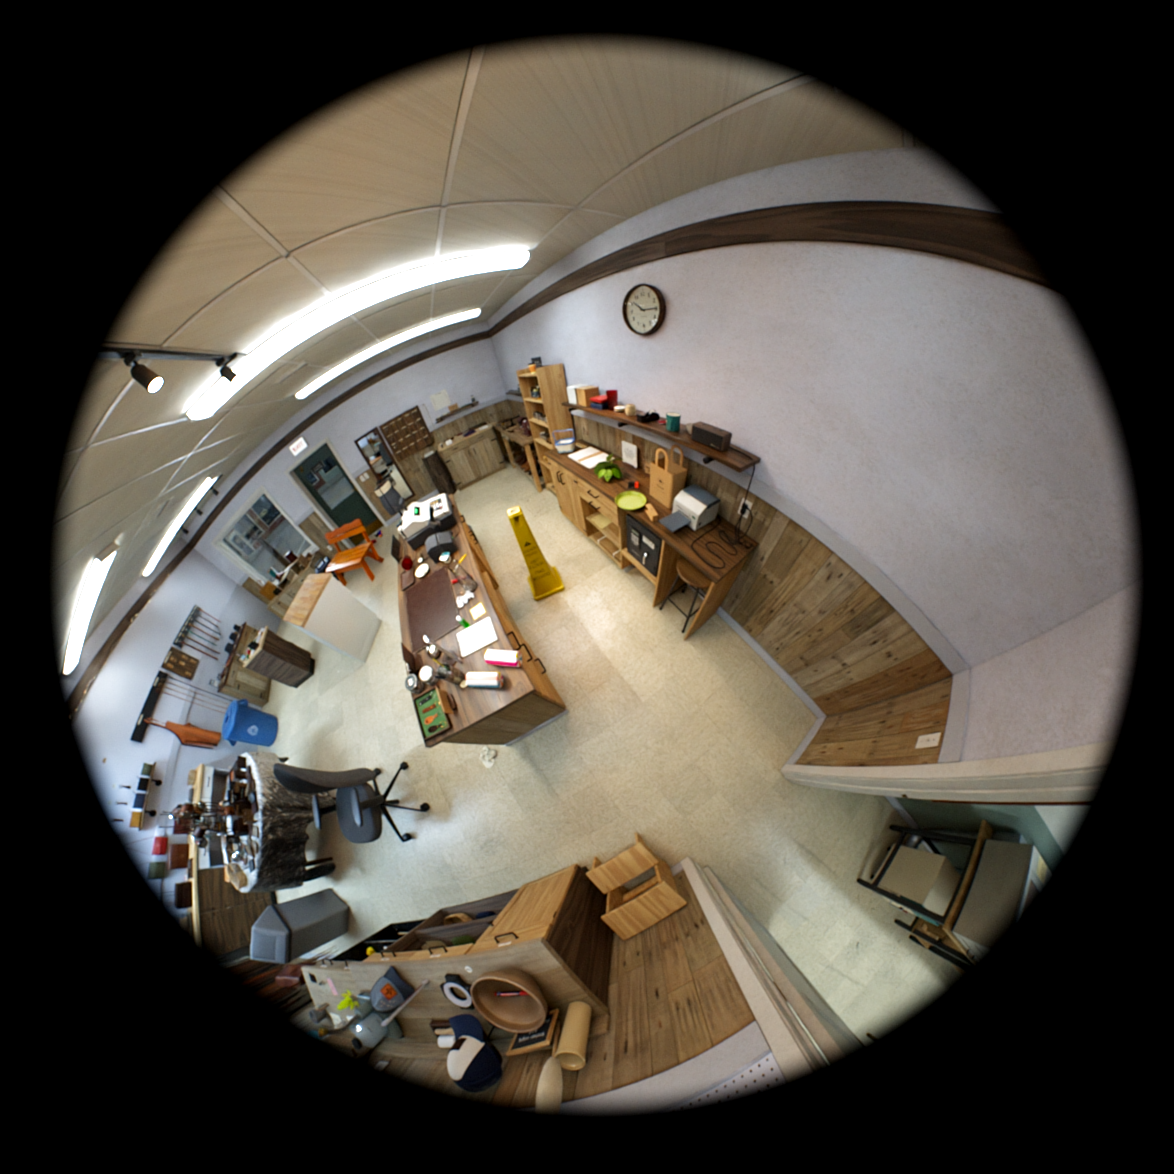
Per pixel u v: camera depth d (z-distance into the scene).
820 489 0.780
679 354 0.952
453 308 1.332
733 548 1.274
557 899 0.513
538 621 2.140
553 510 3.093
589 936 0.344
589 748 1.459
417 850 0.837
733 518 1.367
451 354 2.460
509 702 0.880
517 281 1.152
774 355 0.592
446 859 0.837
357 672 1.866
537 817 1.138
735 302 0.532
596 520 2.296
